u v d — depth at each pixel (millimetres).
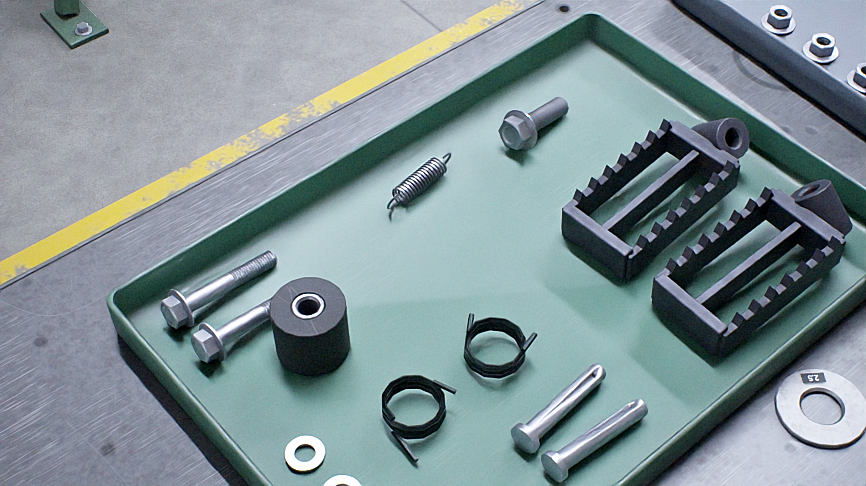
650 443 487
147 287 528
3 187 1768
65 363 518
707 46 653
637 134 604
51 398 507
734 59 646
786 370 513
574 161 592
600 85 629
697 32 661
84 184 1771
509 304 534
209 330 504
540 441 488
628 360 513
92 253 559
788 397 501
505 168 589
